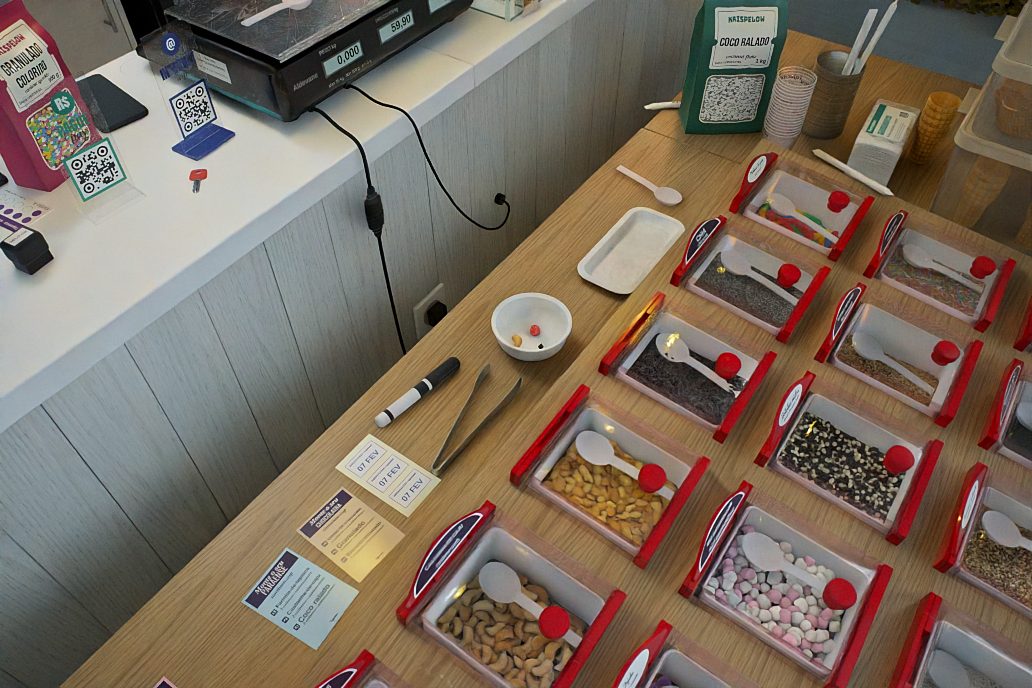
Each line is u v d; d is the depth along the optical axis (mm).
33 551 925
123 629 822
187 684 784
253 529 899
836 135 1409
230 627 823
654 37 1779
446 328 1107
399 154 1181
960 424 963
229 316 1028
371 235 1211
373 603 775
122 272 895
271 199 983
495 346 1084
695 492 878
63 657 1047
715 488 883
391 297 1274
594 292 1154
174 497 1093
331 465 956
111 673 792
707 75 1334
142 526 1064
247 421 1156
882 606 809
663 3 1739
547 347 1022
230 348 1057
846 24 1835
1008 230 1245
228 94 1100
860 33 1253
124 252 918
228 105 1128
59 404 864
